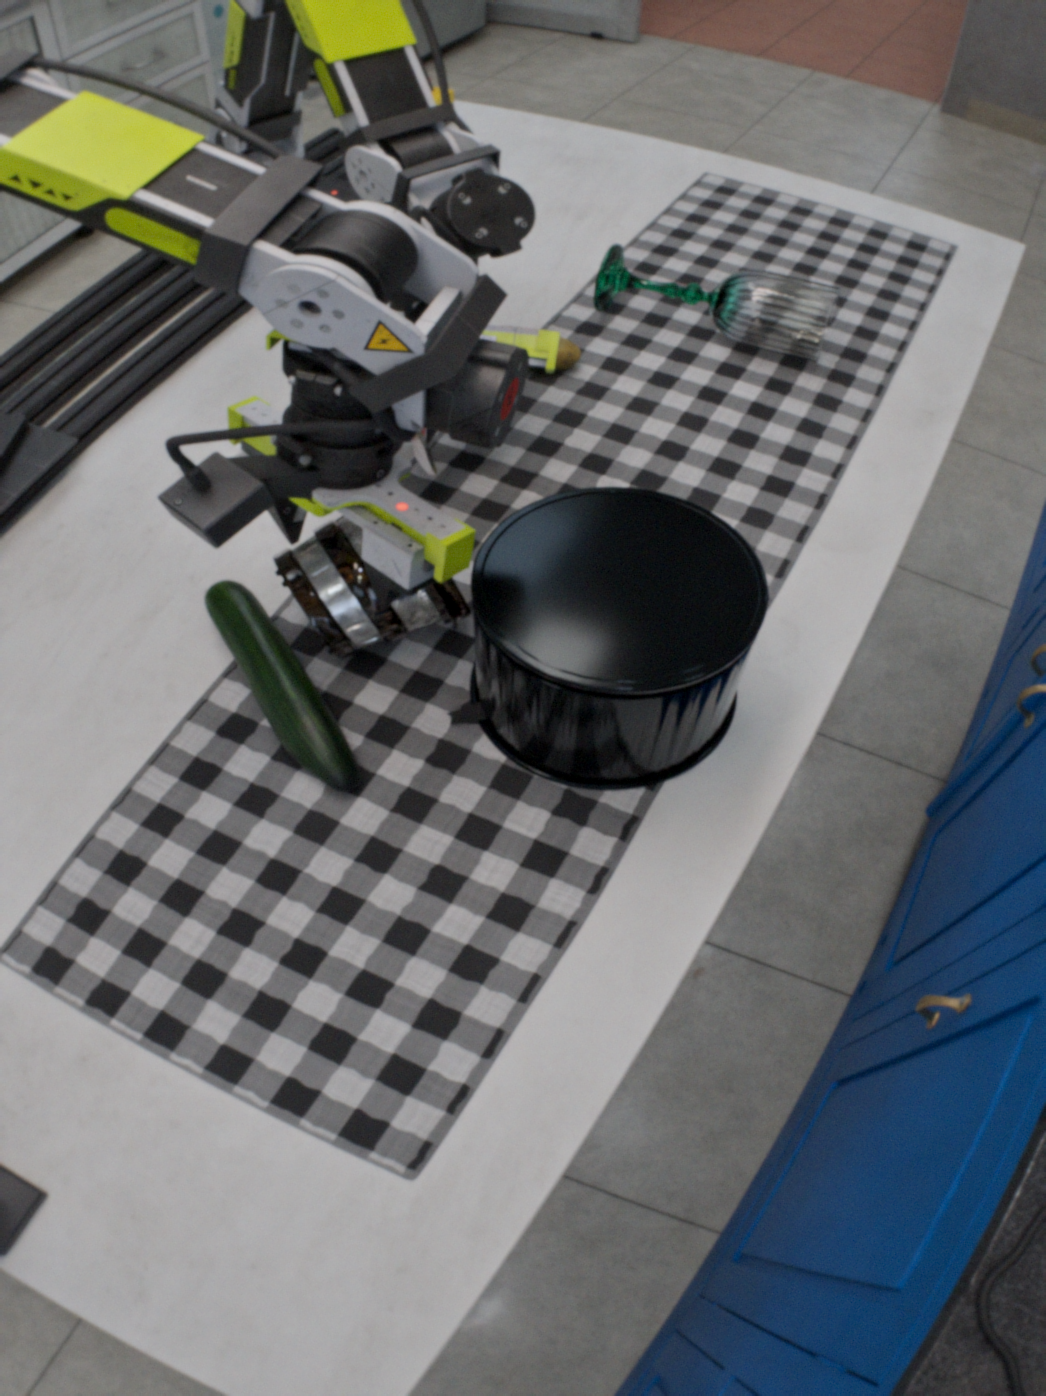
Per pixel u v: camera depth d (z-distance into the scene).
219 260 0.455
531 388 0.901
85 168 0.426
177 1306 0.506
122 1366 1.066
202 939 0.636
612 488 0.657
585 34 3.087
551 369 0.759
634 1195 1.231
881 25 3.334
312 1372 0.487
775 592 0.785
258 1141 0.568
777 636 0.765
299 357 0.528
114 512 0.824
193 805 0.685
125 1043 0.597
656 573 0.622
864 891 1.464
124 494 0.835
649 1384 0.970
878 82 2.955
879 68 3.036
